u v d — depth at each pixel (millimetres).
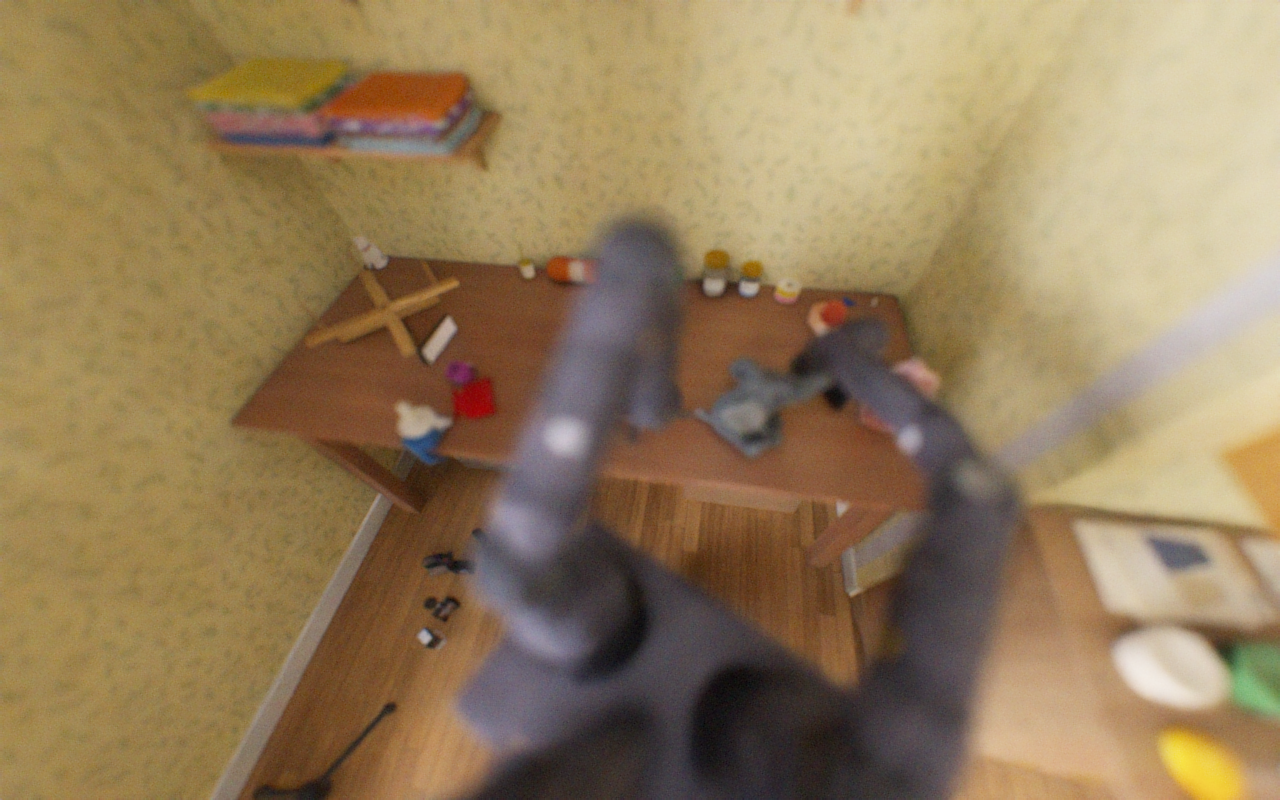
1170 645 595
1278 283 462
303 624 1420
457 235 1387
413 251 1470
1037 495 754
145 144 905
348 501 1550
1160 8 627
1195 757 538
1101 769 599
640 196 1188
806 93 935
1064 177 770
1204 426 545
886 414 616
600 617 497
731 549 1633
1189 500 697
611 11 866
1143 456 615
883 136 983
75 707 895
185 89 961
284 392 1142
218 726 1186
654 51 911
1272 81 486
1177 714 589
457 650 1454
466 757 1291
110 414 898
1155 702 597
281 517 1302
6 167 734
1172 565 687
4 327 750
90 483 880
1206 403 515
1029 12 784
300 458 1342
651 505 1739
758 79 926
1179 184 574
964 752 341
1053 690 688
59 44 776
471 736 1320
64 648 869
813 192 1112
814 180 1086
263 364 1198
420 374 1170
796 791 352
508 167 1171
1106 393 644
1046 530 737
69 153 802
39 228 777
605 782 211
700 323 1264
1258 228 484
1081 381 689
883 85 905
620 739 338
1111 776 585
